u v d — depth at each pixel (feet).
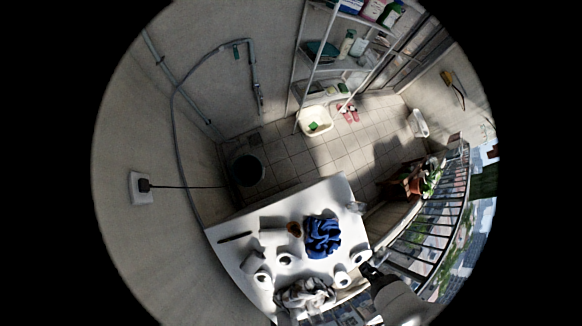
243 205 3.945
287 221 1.386
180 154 1.657
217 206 2.462
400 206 3.315
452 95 2.220
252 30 1.143
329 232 1.400
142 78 0.541
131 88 0.381
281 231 1.217
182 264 0.782
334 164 4.522
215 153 3.568
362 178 4.595
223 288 1.139
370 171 4.688
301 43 1.724
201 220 1.541
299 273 1.298
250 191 4.041
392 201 3.989
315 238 1.351
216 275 1.216
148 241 0.495
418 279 0.851
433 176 2.695
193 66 1.209
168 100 1.379
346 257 1.395
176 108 1.681
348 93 3.155
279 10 0.901
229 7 0.569
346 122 4.857
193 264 0.951
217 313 0.652
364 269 0.731
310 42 1.585
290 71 2.448
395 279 0.459
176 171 1.433
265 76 2.323
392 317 0.177
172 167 1.351
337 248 1.297
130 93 0.393
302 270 1.309
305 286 1.130
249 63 1.729
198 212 1.666
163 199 0.976
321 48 1.295
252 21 0.974
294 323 0.887
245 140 4.254
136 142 0.643
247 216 1.338
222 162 3.912
